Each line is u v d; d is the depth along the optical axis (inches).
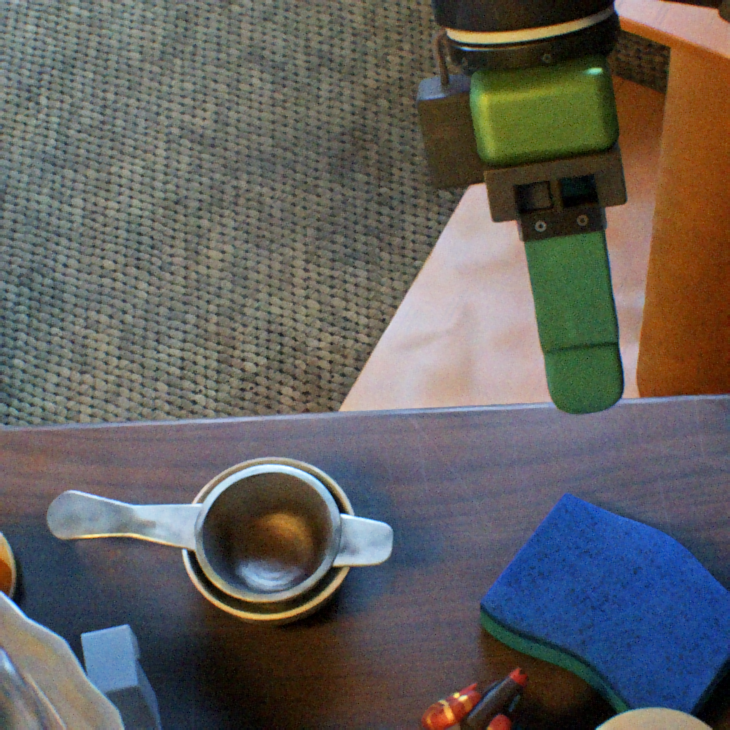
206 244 75.61
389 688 29.84
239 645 30.42
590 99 24.08
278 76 79.48
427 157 25.94
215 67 80.03
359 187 76.32
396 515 31.32
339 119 78.09
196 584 29.56
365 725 29.57
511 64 24.66
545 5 24.14
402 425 32.13
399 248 74.72
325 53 79.88
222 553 30.26
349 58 79.63
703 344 62.77
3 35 82.07
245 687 30.06
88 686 26.05
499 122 24.31
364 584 30.76
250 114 78.62
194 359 73.05
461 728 26.70
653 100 76.60
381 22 80.46
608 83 24.09
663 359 65.35
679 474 31.23
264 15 81.22
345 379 72.05
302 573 30.20
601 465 31.44
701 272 58.85
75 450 32.43
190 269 75.09
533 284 25.68
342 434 32.14
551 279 25.62
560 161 24.50
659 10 37.56
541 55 24.53
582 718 29.31
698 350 63.26
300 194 76.40
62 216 76.92
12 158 78.63
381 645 30.22
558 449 31.65
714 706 29.20
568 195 27.57
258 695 29.97
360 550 29.45
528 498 31.26
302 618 29.74
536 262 25.53
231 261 75.10
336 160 77.07
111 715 25.82
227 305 74.12
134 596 31.00
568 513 29.91
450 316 72.39
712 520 30.76
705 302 60.34
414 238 74.89
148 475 32.07
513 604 29.23
